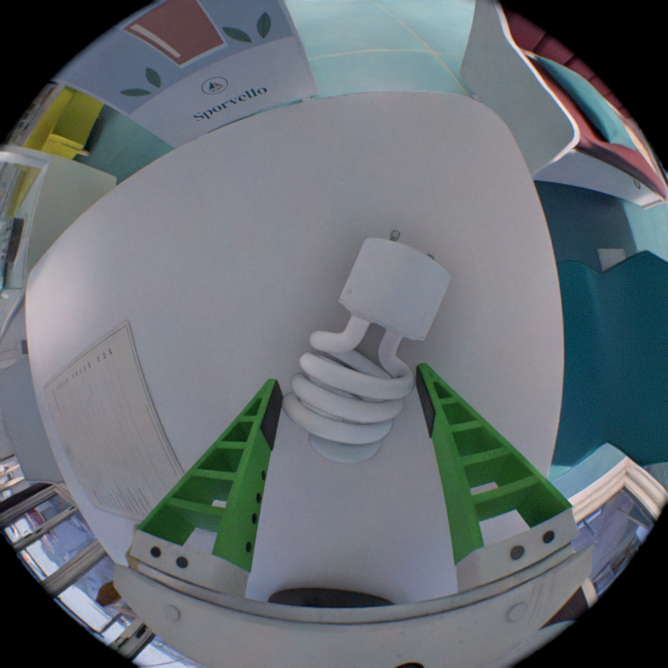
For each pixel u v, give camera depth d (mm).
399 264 106
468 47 415
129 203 182
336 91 815
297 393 121
